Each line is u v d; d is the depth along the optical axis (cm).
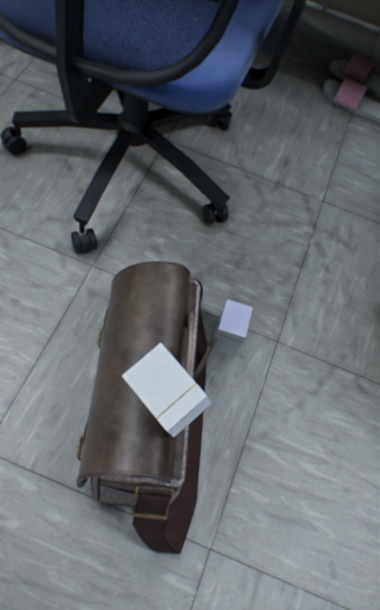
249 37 98.7
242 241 133.4
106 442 79.4
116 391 83.2
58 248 124.2
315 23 184.1
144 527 88.0
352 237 139.5
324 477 107.5
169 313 88.9
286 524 101.9
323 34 181.7
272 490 104.6
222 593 94.6
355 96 160.0
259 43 101.1
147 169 140.2
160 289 91.0
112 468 76.7
